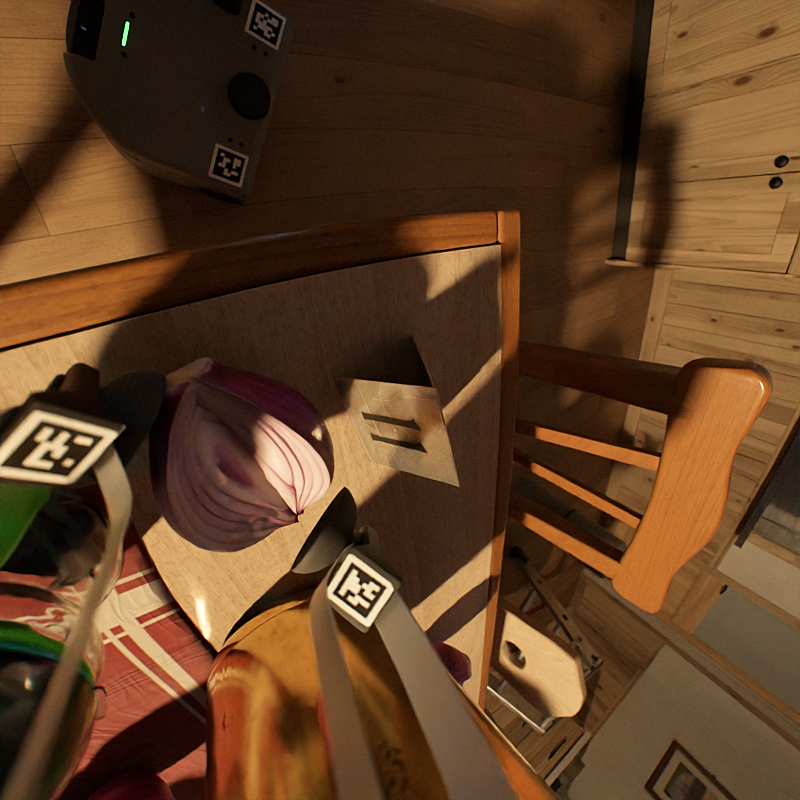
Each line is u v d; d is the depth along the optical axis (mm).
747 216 1031
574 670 547
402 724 137
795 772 1901
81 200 563
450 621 357
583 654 1394
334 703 54
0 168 486
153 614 165
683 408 320
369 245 161
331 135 758
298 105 697
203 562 172
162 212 642
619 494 2603
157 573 159
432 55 801
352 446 199
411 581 283
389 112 805
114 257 624
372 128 800
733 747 2263
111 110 442
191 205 666
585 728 2546
